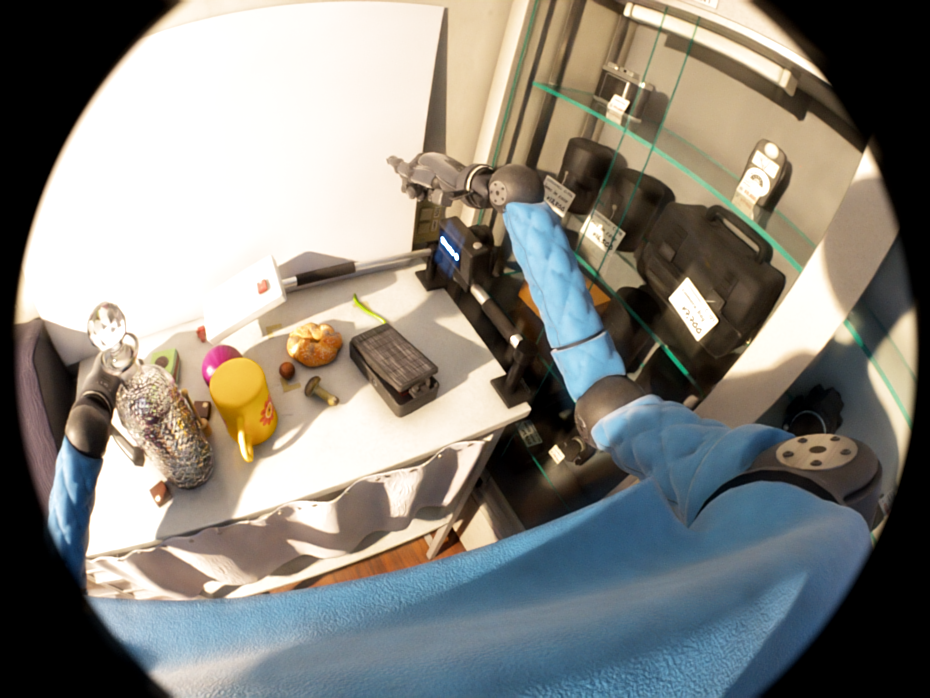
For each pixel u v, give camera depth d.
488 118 0.713
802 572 0.065
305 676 0.054
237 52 0.393
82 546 0.256
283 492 0.506
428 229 0.872
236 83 0.430
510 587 0.125
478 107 0.702
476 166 0.523
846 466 0.132
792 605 0.058
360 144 0.624
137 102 0.344
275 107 0.497
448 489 0.774
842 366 0.485
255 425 0.514
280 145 0.548
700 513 0.178
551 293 0.478
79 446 0.294
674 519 0.155
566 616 0.082
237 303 0.586
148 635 0.079
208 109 0.433
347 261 0.780
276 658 0.073
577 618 0.076
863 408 0.447
